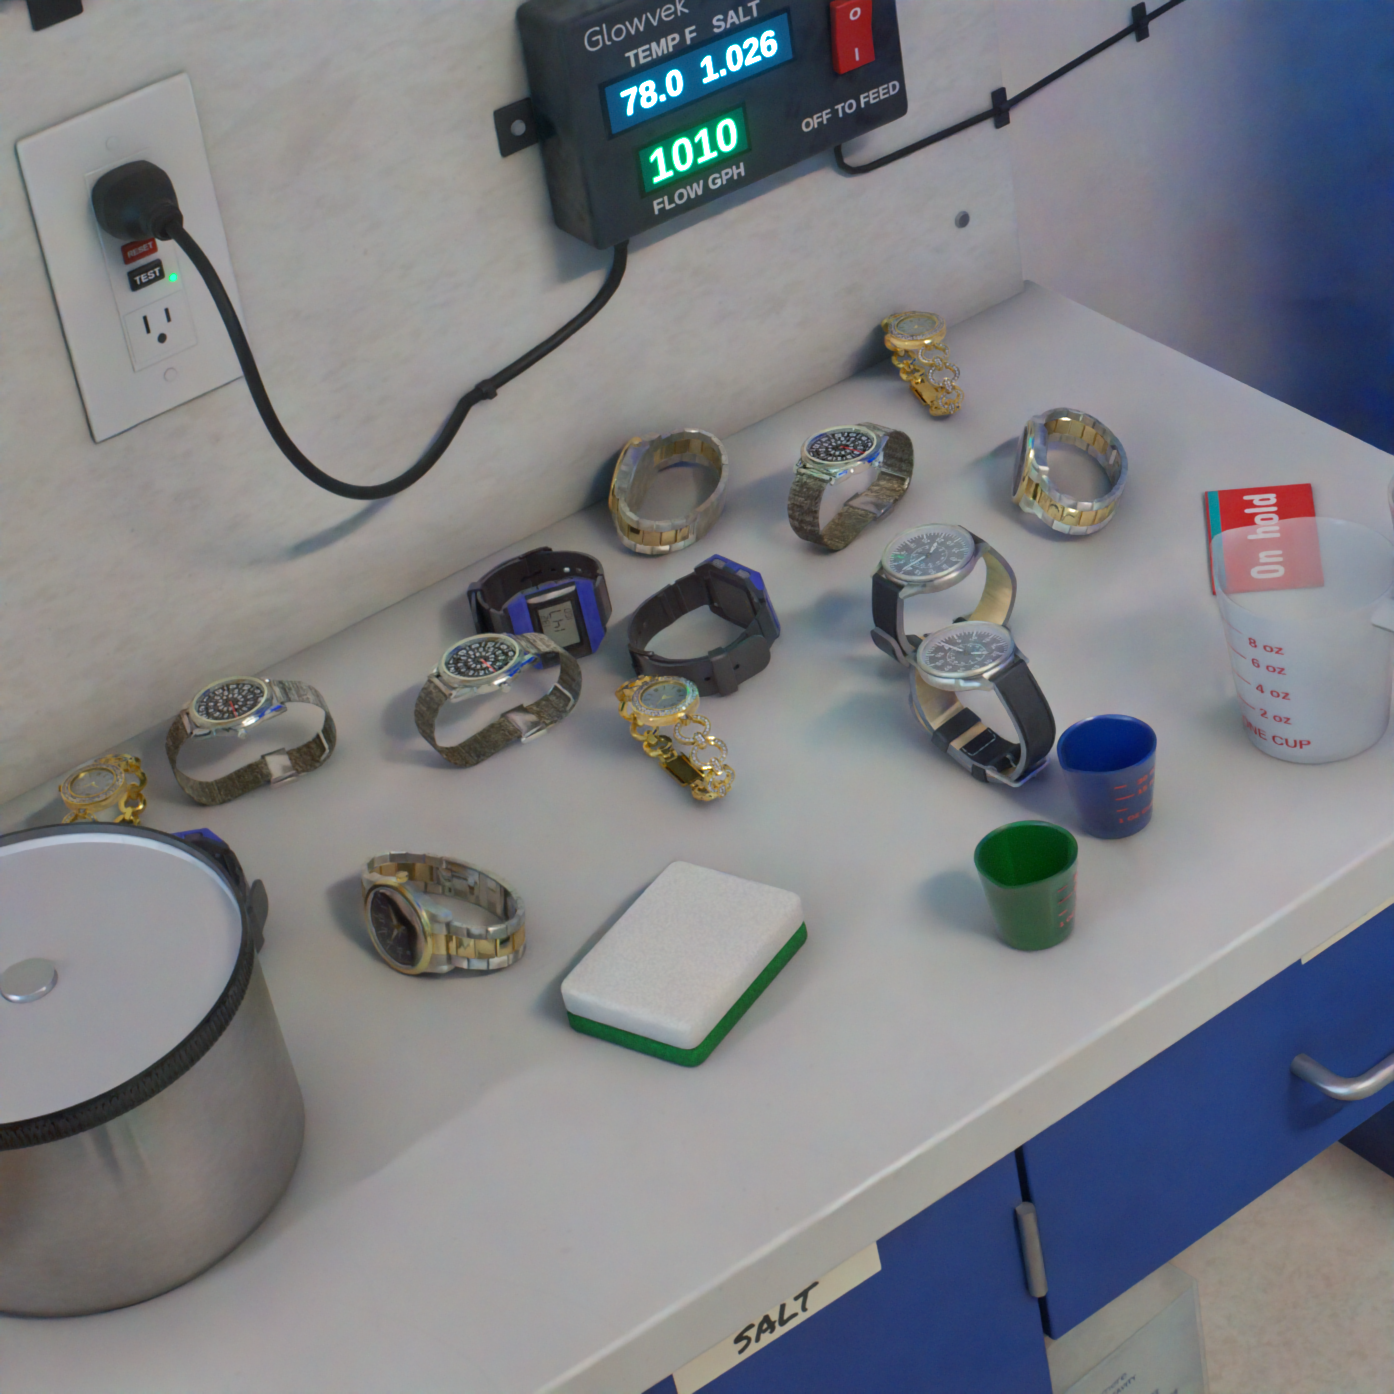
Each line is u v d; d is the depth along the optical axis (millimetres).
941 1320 1254
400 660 1461
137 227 1285
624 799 1363
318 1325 1098
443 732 1410
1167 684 1418
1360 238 1946
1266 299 1904
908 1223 1217
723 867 1320
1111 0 1723
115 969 1124
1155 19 1752
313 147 1377
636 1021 1211
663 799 1362
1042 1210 1275
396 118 1404
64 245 1296
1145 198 1799
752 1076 1209
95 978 1119
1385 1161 1809
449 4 1402
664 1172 1165
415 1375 1077
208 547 1411
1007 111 1669
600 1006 1217
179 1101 1081
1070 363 1665
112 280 1319
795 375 1637
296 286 1397
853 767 1376
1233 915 1280
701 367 1589
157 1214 1089
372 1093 1206
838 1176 1160
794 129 1522
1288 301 1919
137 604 1393
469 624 1484
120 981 1118
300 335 1408
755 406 1624
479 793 1370
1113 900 1292
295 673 1455
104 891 1163
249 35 1332
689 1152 1174
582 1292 1112
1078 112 1736
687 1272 1120
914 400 1641
